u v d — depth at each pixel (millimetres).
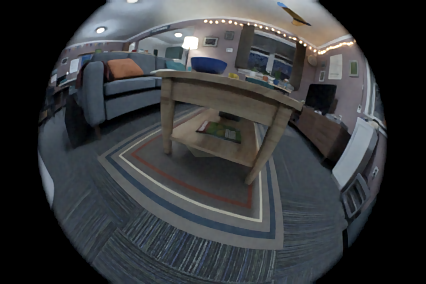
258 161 445
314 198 443
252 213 382
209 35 1837
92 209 180
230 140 619
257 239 274
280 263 153
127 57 811
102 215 193
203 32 1817
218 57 2098
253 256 210
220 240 272
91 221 134
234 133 700
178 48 3779
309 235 229
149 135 742
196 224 316
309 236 224
